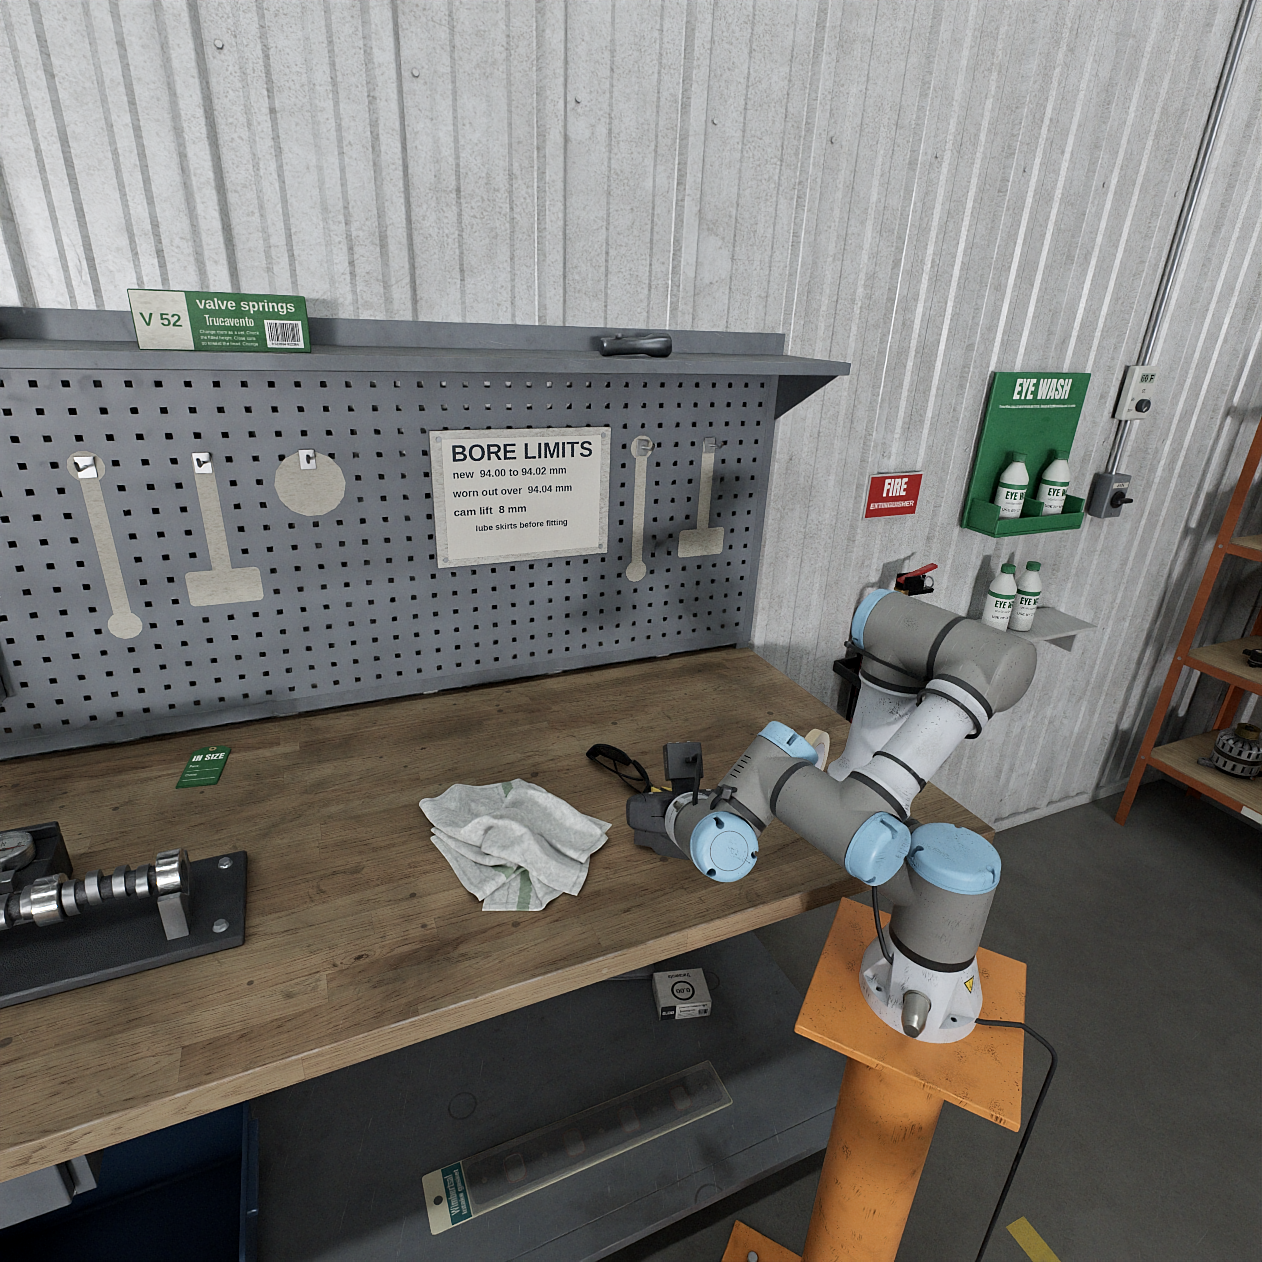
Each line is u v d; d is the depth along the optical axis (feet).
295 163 3.650
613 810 3.869
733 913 3.240
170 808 3.734
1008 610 6.527
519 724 4.622
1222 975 6.772
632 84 4.132
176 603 4.173
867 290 5.212
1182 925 7.324
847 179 4.840
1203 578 7.630
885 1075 2.737
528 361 3.624
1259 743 7.893
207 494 3.881
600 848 3.593
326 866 3.401
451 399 4.202
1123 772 9.327
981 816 8.407
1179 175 5.936
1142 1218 4.887
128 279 3.555
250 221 3.663
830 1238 3.199
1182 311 6.641
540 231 4.198
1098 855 8.248
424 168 3.878
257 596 4.172
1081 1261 4.647
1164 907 7.544
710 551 5.317
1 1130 2.286
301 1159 4.391
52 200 3.328
